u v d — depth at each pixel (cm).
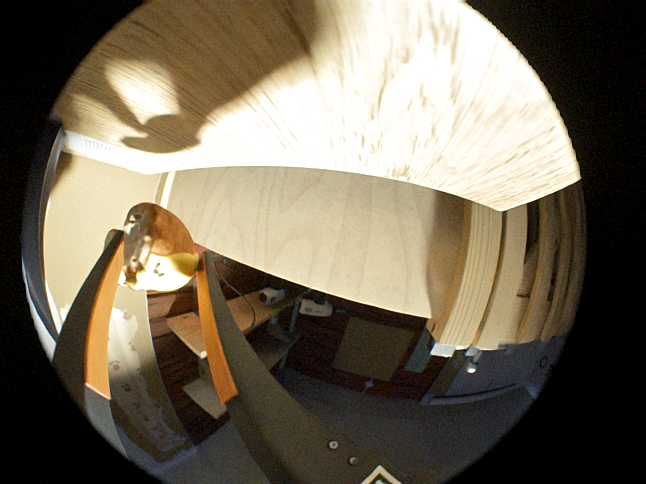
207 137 9.0
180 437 26.3
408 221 14.5
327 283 16.9
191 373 47.7
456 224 12.6
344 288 16.2
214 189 23.5
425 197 14.0
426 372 106.6
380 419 87.7
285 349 94.5
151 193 28.3
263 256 19.6
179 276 5.4
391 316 127.3
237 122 7.1
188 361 46.7
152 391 25.1
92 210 15.2
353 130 6.3
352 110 5.0
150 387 25.0
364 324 133.4
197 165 15.7
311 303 65.8
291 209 18.7
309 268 17.6
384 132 5.7
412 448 42.0
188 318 44.5
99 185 15.7
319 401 114.2
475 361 9.8
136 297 27.0
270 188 19.9
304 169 18.5
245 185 21.3
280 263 18.8
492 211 9.8
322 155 9.5
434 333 12.5
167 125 7.1
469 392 73.6
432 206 13.7
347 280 16.2
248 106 5.8
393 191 15.1
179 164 15.9
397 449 46.8
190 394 39.9
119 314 21.7
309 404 109.1
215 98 5.1
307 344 151.1
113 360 16.3
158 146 10.4
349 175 16.7
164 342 37.6
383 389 119.0
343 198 16.8
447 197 13.1
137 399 18.1
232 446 48.1
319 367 144.8
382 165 8.6
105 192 17.5
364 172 10.3
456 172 6.1
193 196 25.5
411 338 117.0
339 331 143.0
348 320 139.8
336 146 8.0
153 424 18.0
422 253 13.8
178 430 27.6
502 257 9.1
